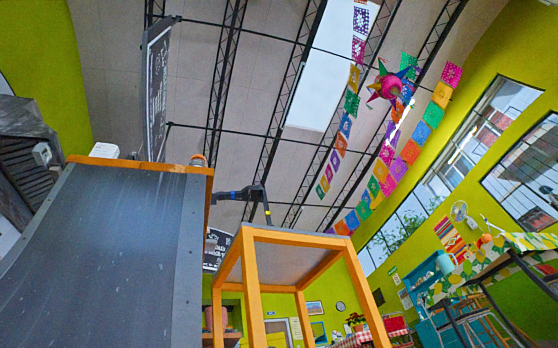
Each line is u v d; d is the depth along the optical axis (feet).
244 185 18.358
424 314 14.772
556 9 9.615
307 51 11.429
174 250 2.017
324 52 12.621
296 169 18.010
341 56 11.690
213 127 13.695
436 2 10.733
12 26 6.587
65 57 9.062
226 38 10.662
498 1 11.022
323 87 14.130
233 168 17.068
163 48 7.217
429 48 12.566
